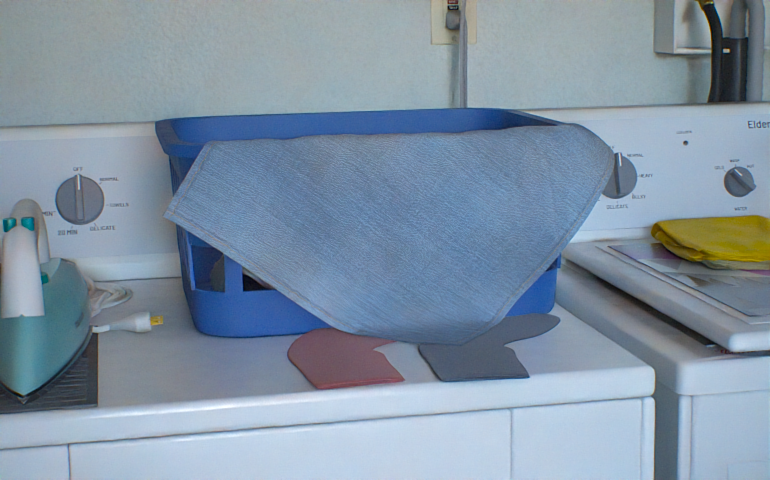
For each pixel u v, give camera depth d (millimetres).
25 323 1193
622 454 1278
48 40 1869
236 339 1393
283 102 1954
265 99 1948
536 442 1257
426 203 1376
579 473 1272
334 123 1677
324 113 1673
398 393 1220
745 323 1342
